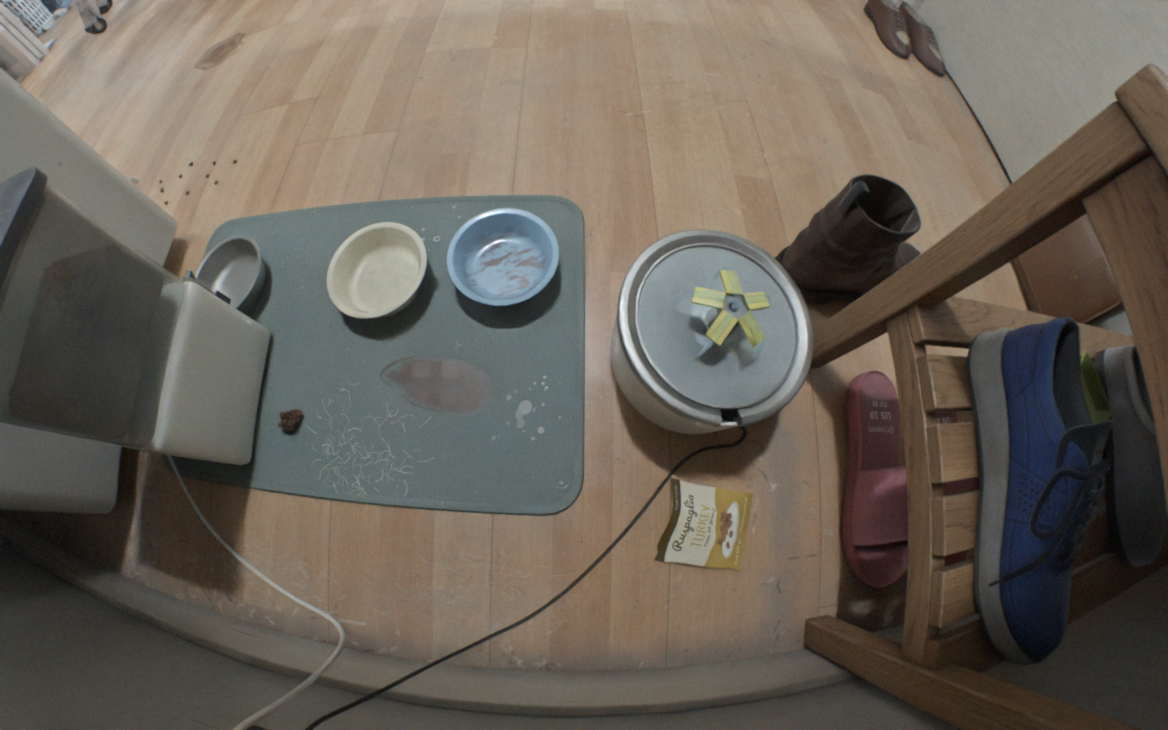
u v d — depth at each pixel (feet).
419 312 1.637
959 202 1.863
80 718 0.439
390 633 1.335
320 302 1.656
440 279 1.673
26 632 0.598
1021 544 0.619
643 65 2.047
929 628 0.753
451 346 1.600
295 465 1.481
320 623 1.336
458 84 2.005
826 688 1.003
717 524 1.388
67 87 2.634
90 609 0.936
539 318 1.626
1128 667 0.413
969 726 0.493
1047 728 0.319
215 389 1.248
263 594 1.355
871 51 2.258
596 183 1.807
